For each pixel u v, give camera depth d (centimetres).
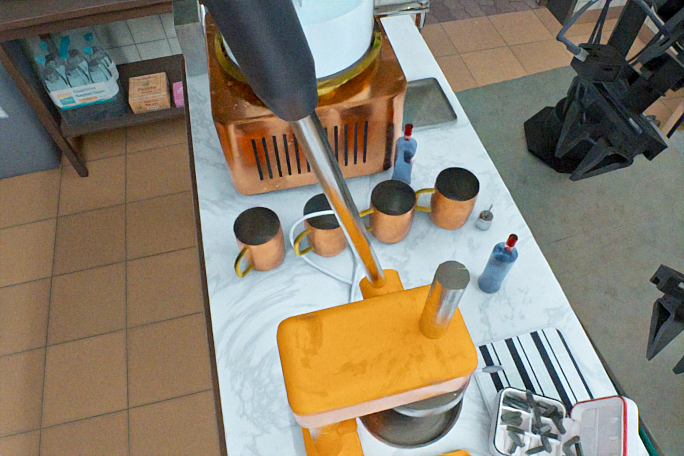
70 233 201.2
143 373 168.7
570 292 89.5
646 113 238.5
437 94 111.3
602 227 97.4
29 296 185.2
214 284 85.4
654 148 54.7
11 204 209.9
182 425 159.1
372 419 52.7
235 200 95.5
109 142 229.7
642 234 96.4
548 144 108.1
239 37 17.8
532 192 102.4
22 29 157.2
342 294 84.2
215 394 78.2
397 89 81.2
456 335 36.7
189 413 161.2
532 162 107.0
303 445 70.7
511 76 253.7
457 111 108.8
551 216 99.0
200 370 169.3
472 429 71.7
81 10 154.4
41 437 156.7
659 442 74.8
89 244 198.2
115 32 216.2
